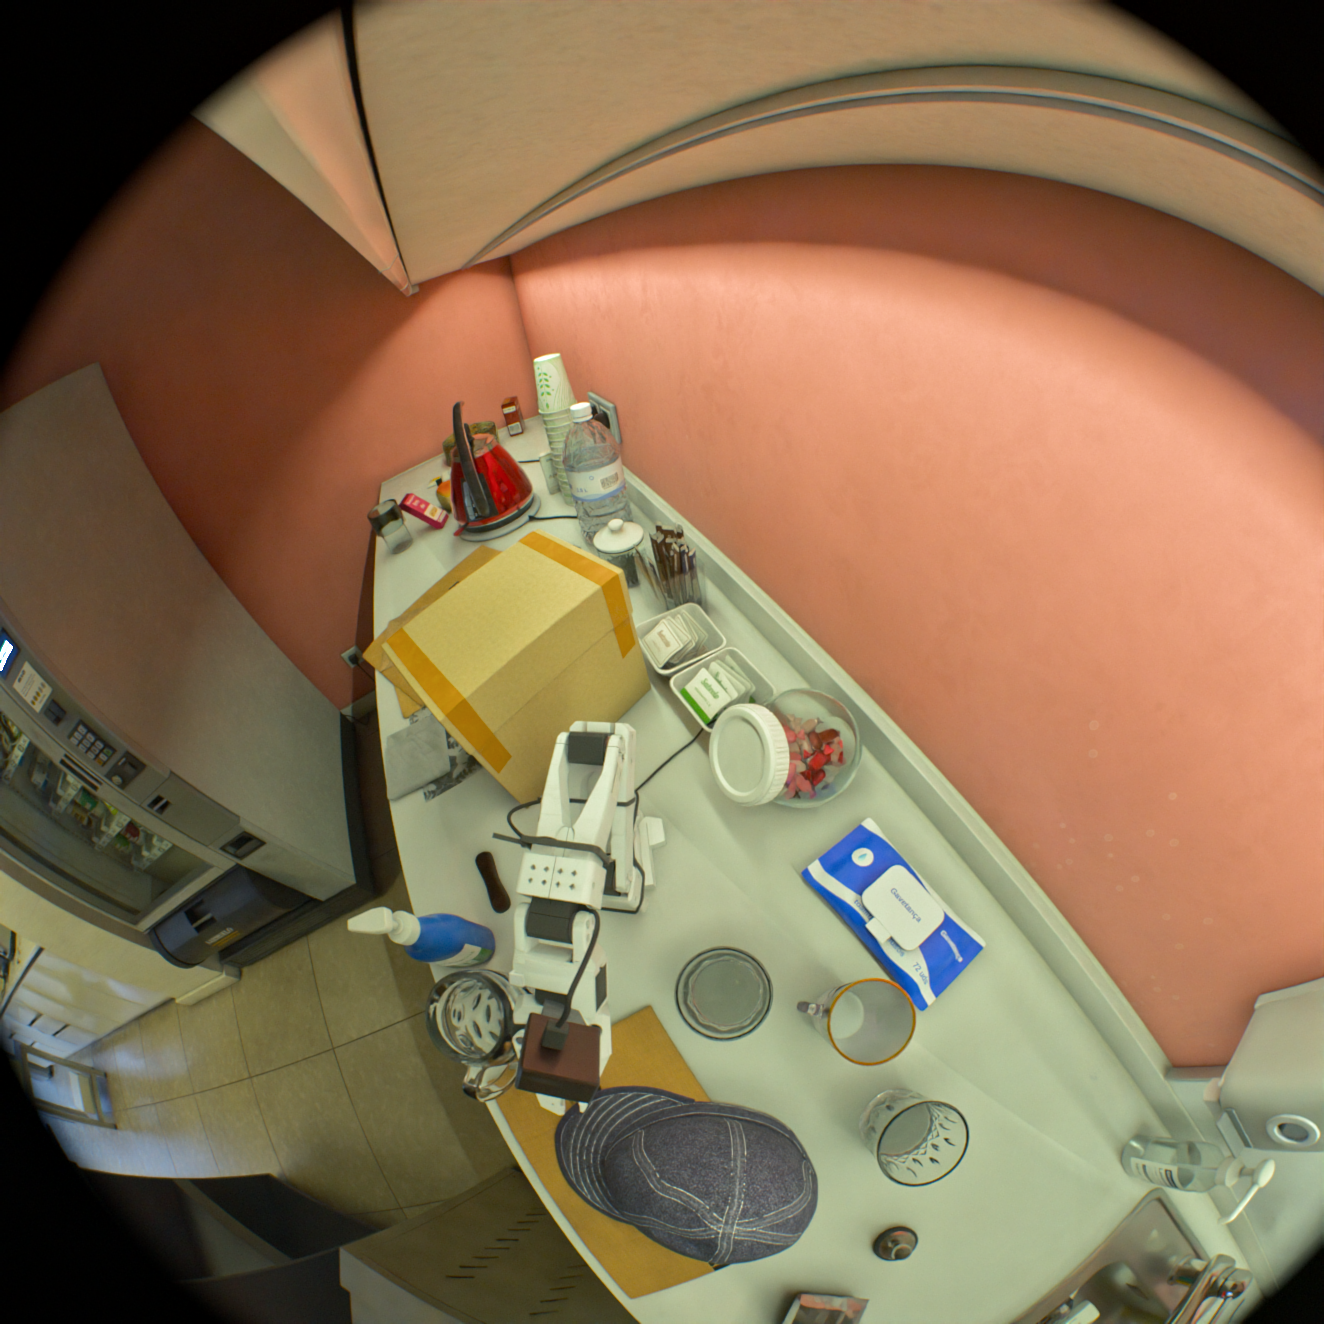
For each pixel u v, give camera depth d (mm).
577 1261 462
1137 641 223
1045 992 385
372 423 1021
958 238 170
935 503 323
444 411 1144
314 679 1458
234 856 762
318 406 864
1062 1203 225
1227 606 157
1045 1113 302
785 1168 251
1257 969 166
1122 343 138
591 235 493
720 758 481
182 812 589
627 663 562
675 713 616
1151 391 141
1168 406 137
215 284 351
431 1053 986
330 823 1163
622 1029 392
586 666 501
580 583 456
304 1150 659
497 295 956
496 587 463
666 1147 267
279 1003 977
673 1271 230
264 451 827
